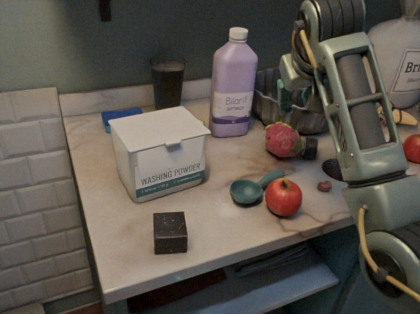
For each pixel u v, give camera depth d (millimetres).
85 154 782
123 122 658
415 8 951
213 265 576
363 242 405
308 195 708
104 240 584
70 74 875
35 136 915
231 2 940
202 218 638
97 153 788
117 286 514
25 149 923
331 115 454
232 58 760
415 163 824
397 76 975
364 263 425
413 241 373
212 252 576
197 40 960
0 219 1006
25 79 840
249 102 833
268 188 646
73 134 848
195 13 917
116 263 548
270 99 852
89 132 859
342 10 422
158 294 809
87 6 808
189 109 988
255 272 889
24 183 975
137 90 953
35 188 997
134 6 849
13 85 837
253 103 925
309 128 864
